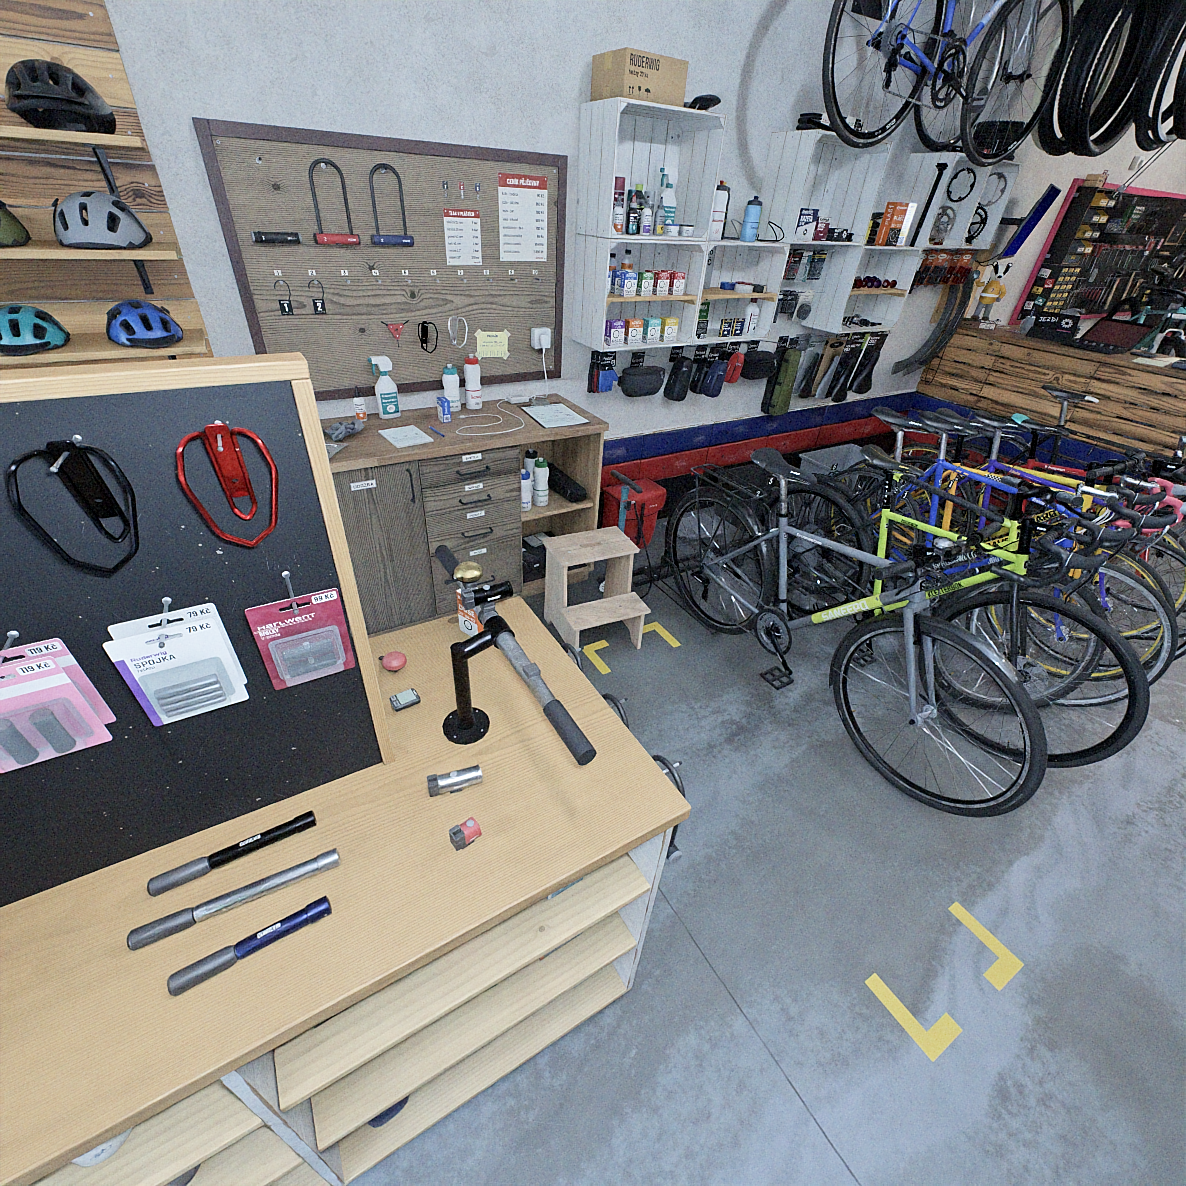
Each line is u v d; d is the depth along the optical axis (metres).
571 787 0.968
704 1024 1.430
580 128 2.268
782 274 2.836
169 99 1.680
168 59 1.639
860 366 3.617
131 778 0.760
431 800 0.933
